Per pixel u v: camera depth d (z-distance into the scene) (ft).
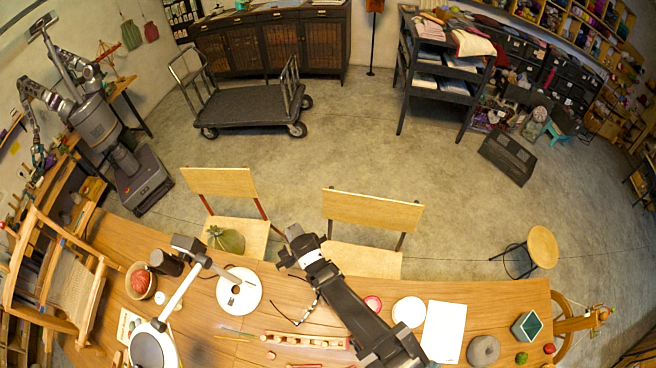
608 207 4.897
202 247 2.454
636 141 6.062
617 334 2.084
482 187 5.842
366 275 3.256
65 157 3.568
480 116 6.734
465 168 6.269
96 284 1.702
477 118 6.811
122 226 2.708
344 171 6.308
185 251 2.219
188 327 1.961
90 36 4.244
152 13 6.968
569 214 5.018
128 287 2.005
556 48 5.691
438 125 7.424
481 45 4.013
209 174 3.059
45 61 2.632
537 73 6.743
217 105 6.963
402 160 6.492
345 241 5.127
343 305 1.213
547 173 6.067
